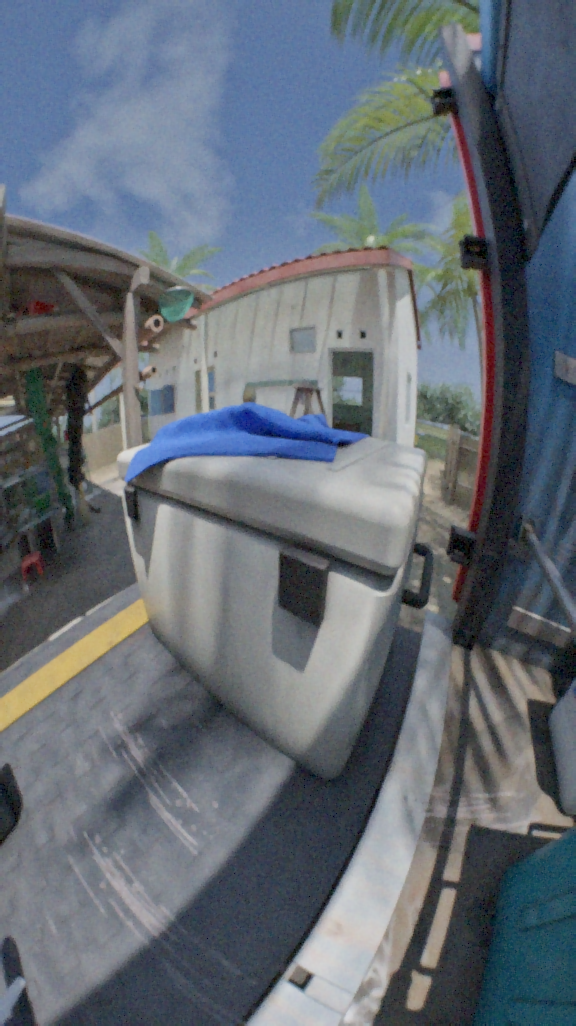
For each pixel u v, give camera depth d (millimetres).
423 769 326
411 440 6047
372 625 221
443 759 328
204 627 407
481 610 488
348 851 242
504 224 157
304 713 316
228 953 118
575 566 292
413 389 5432
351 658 242
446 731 373
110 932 93
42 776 239
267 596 289
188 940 123
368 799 308
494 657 486
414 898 152
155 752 370
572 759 141
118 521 3379
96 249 743
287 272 2614
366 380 6821
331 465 273
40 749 280
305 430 381
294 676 304
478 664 485
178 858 225
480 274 327
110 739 365
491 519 428
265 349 4567
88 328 1245
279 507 243
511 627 458
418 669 518
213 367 5615
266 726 391
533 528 362
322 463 280
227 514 294
